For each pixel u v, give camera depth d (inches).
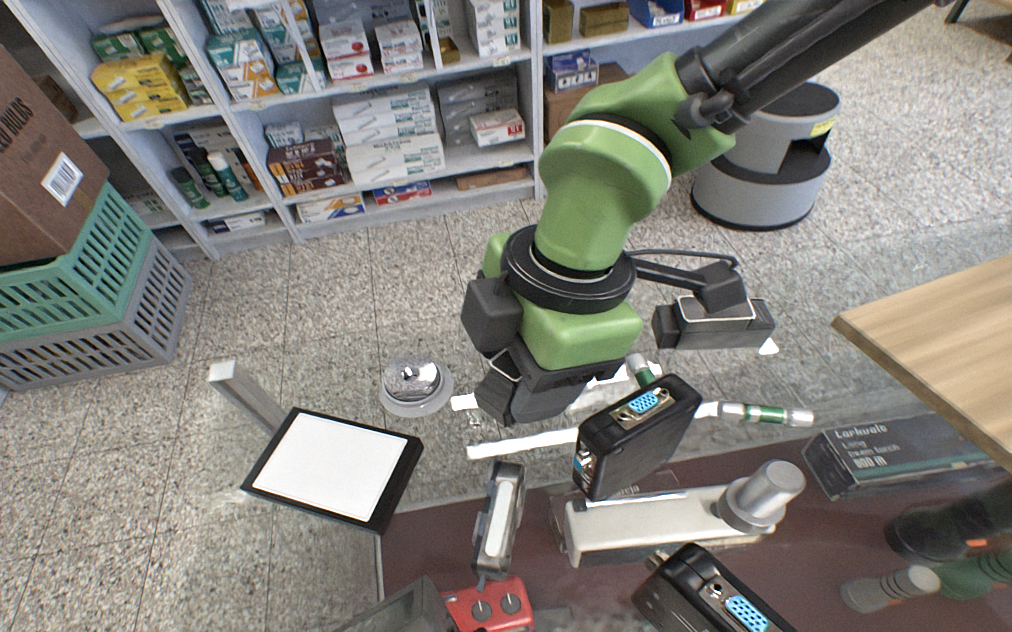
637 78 7.75
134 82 57.70
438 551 30.36
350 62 59.63
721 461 31.90
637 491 27.12
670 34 70.33
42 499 55.61
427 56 63.30
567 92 67.53
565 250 9.61
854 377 53.91
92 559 50.64
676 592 8.01
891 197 70.86
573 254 9.59
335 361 63.35
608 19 59.84
